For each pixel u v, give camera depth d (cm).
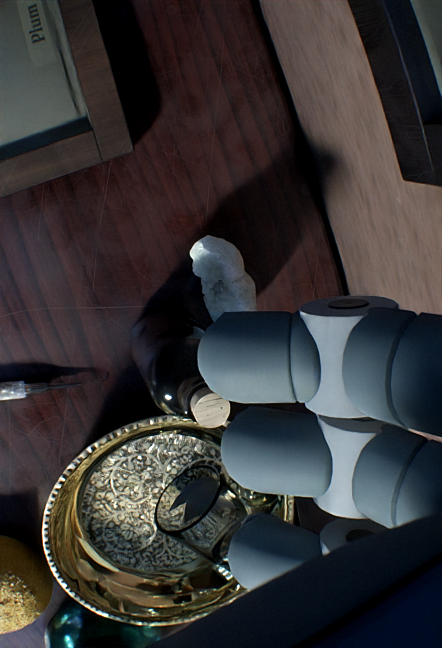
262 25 32.3
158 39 30.0
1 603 32.4
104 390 34.4
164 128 31.4
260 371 14.5
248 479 16.5
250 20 30.9
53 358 33.1
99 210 31.7
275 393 14.7
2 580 32.3
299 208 34.7
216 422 25.4
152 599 37.6
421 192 25.0
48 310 32.3
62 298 32.4
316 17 26.3
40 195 30.6
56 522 34.0
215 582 38.5
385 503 14.3
